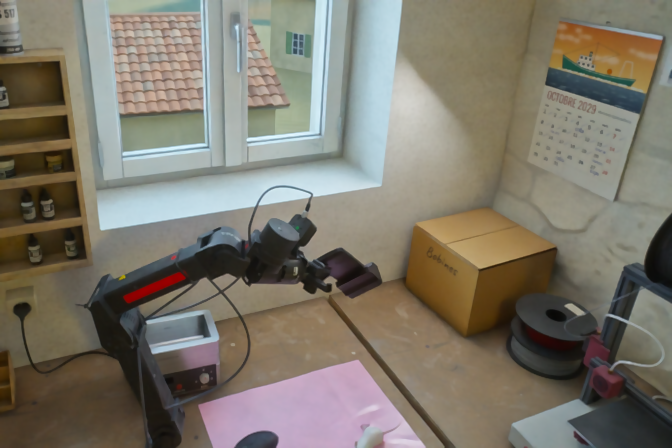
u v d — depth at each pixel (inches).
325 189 64.24
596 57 57.16
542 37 63.60
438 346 61.20
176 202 60.10
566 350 57.05
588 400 50.67
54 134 48.65
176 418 44.13
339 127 69.89
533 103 65.70
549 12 62.12
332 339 61.74
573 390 55.83
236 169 67.99
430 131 65.17
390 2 58.81
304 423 51.07
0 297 52.92
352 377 56.51
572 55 59.71
